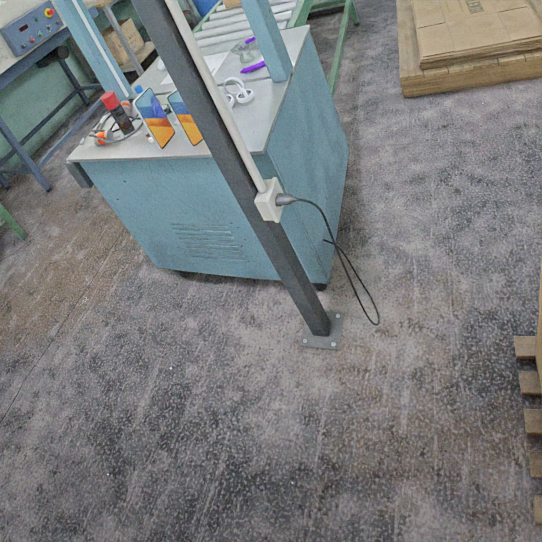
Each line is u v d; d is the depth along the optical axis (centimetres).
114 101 119.9
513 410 76.1
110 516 82.3
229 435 94.3
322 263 115.0
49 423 110.5
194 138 104.6
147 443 98.0
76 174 127.0
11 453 103.6
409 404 86.6
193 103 78.1
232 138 81.8
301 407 95.3
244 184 85.4
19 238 206.2
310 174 119.2
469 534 59.4
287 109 112.3
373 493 72.4
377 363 98.6
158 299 144.6
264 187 87.1
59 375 126.3
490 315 97.5
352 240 138.2
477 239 119.0
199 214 118.5
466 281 108.8
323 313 110.0
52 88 329.4
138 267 162.8
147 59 394.6
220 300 135.5
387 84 213.2
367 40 263.9
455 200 135.3
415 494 69.4
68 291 162.6
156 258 143.0
